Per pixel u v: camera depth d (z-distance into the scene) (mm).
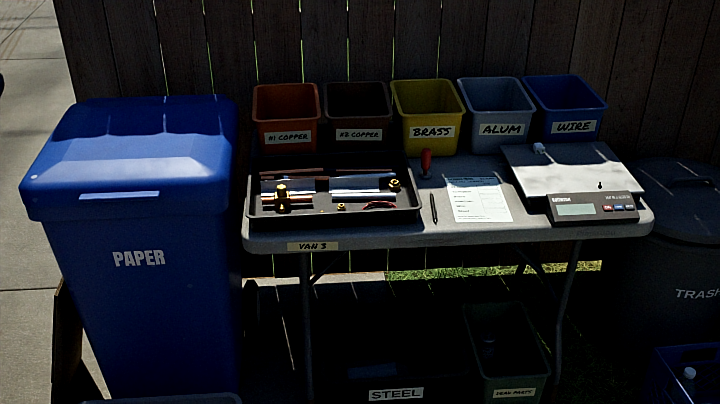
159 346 1944
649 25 2211
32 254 2822
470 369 2224
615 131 2408
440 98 2111
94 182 1604
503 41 2203
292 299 2584
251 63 2180
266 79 2211
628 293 2177
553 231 1684
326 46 2167
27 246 2868
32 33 5081
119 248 1727
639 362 2281
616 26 2205
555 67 2265
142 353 1956
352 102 2096
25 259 2794
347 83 2066
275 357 2335
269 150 1910
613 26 2204
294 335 2423
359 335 2298
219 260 1781
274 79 2213
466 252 2641
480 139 1944
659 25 2214
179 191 1616
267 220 1639
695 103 2374
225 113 1898
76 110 1908
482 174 1887
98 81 2173
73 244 1708
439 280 2680
